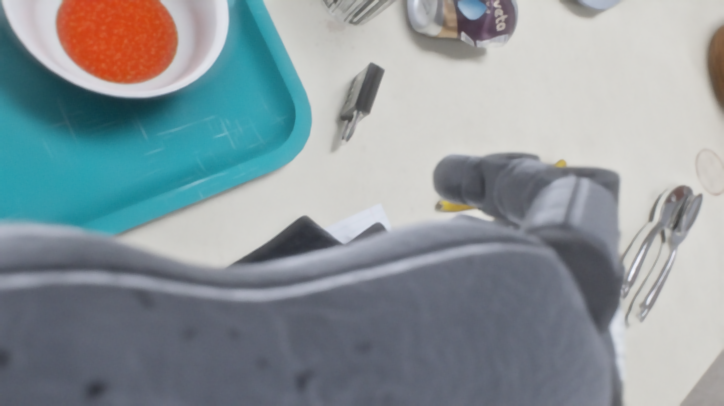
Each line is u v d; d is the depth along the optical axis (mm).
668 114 731
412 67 555
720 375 932
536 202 110
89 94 409
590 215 95
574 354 70
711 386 914
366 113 481
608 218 98
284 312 56
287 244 451
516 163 140
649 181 686
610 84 690
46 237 52
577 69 667
